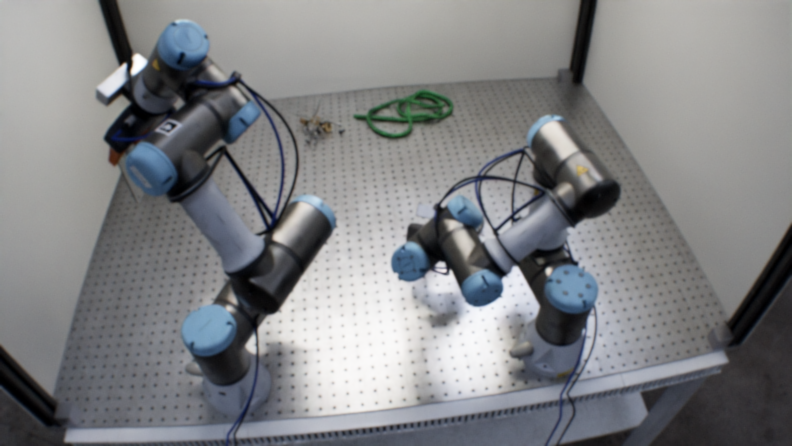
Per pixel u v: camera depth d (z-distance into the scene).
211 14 1.418
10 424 1.642
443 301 1.111
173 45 0.578
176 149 0.564
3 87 0.856
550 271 0.911
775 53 0.794
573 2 1.522
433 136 1.497
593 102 1.616
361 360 1.020
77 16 1.160
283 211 0.695
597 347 1.022
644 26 1.248
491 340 1.044
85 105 1.222
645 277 1.137
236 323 0.863
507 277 1.157
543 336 0.941
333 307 1.107
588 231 1.239
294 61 1.572
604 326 1.055
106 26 1.340
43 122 1.015
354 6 1.468
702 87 1.051
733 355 1.795
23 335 0.882
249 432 0.922
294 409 0.951
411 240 0.894
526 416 1.453
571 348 0.942
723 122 0.997
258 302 0.672
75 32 1.155
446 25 1.546
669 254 1.181
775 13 0.768
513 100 1.621
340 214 1.293
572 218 0.742
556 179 0.775
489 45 1.611
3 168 0.860
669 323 1.051
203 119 0.596
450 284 1.141
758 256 0.932
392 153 1.448
